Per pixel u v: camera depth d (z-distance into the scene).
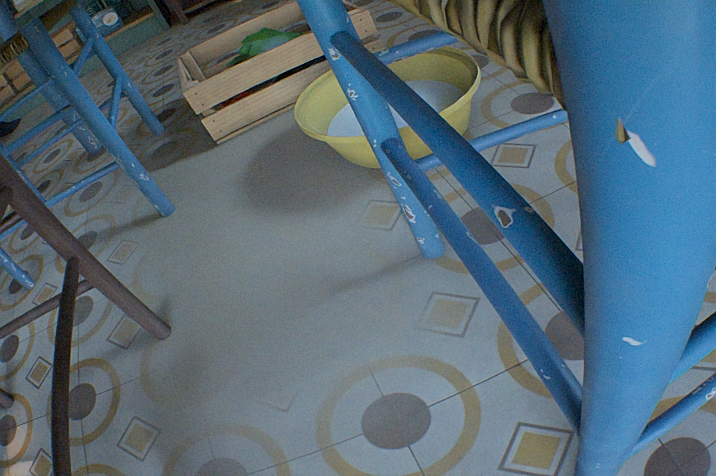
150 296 0.750
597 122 0.075
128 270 0.815
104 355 0.692
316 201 0.782
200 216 0.852
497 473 0.427
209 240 0.798
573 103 0.079
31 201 0.481
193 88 0.900
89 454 0.567
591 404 0.169
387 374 0.543
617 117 0.070
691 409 0.277
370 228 0.707
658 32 0.054
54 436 0.357
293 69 0.994
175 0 1.804
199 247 0.794
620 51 0.060
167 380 0.624
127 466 0.540
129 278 0.799
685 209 0.078
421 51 0.445
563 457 0.415
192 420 0.569
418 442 0.476
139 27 1.899
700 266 0.091
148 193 0.842
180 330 0.681
